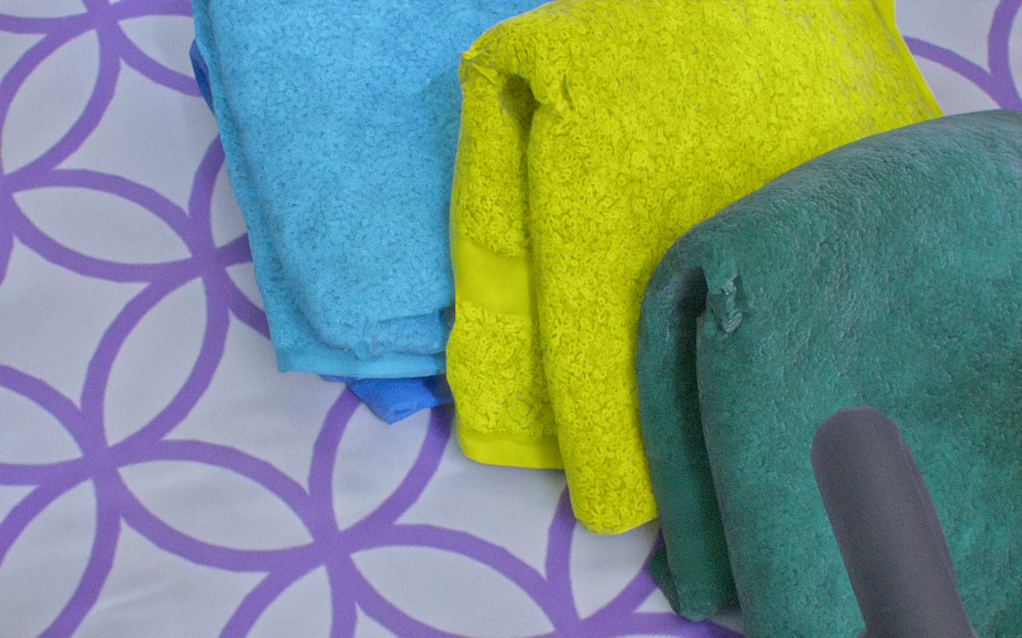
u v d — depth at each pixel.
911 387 0.671
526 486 0.710
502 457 0.701
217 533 0.699
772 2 0.713
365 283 0.675
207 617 0.684
